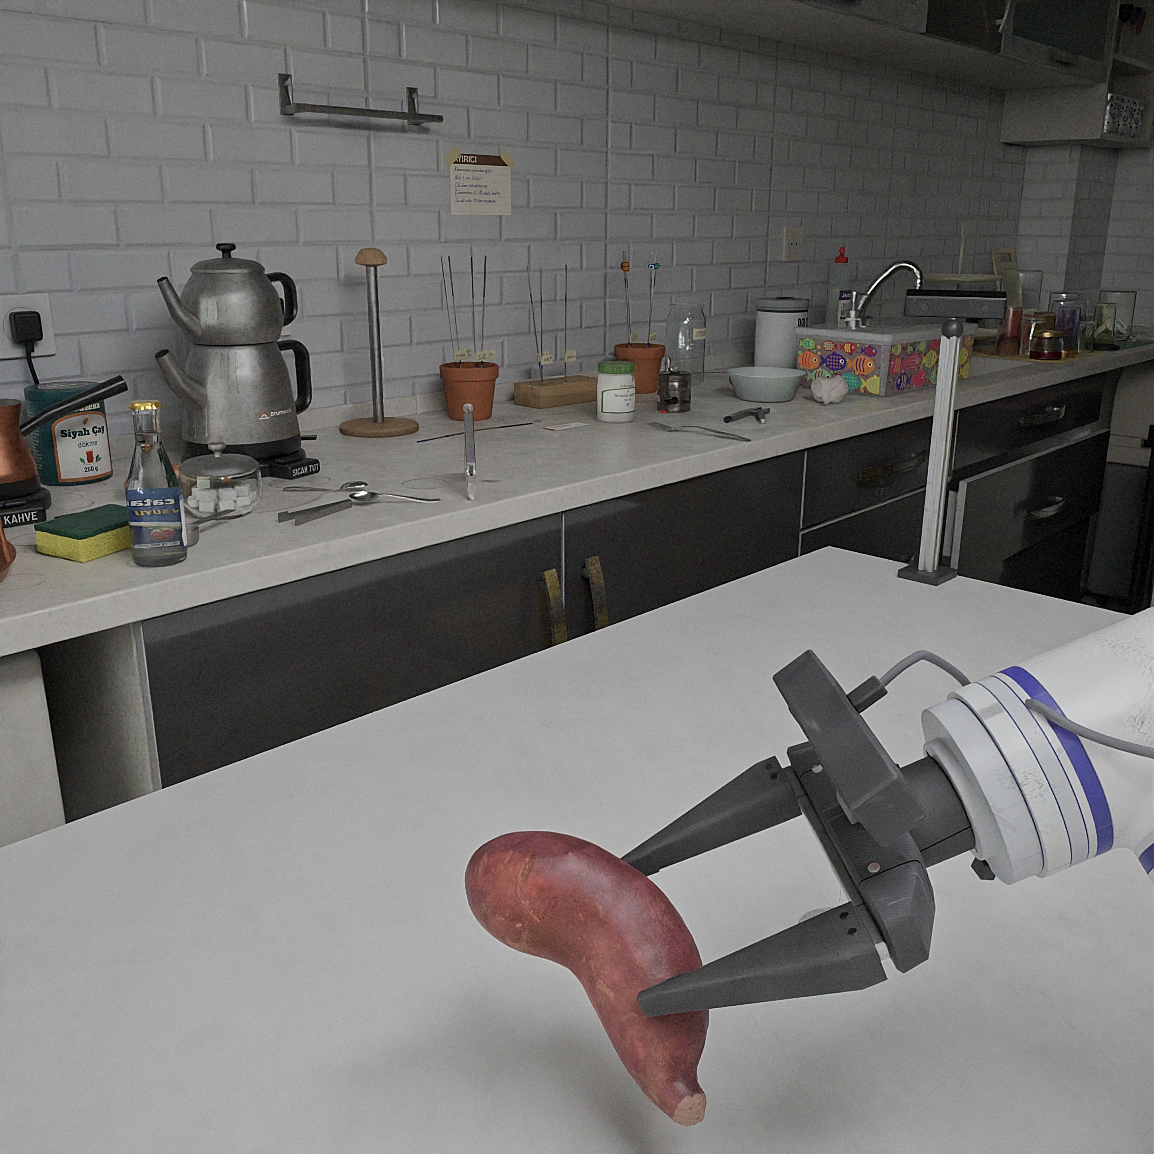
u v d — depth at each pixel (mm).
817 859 853
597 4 2148
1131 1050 655
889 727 1077
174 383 1446
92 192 1534
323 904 794
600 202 2269
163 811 917
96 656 1177
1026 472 2607
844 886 531
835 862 547
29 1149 580
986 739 523
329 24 1742
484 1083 629
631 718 1095
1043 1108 611
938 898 804
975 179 3465
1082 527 3053
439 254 1997
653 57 2293
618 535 1598
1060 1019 681
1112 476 3596
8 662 1050
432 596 1360
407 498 1375
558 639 1492
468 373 1907
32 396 1430
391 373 1975
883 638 1308
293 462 1516
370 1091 623
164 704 1122
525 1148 585
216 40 1616
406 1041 661
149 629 1093
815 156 2797
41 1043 656
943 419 1457
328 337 1864
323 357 1865
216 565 1130
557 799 941
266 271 1754
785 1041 662
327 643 1257
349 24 1768
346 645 1278
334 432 1840
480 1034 667
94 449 1471
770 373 2260
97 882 818
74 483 1464
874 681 548
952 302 1408
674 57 2340
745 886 818
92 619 1035
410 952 742
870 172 3004
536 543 1476
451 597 1383
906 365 2258
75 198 1519
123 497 1405
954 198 3389
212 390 1478
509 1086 627
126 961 731
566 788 959
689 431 1863
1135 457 3534
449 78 1932
